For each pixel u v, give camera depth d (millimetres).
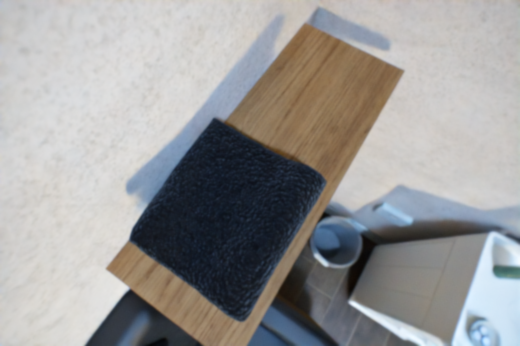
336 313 1443
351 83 467
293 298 1463
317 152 420
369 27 516
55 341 347
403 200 1000
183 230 290
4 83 143
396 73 477
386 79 472
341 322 1429
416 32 475
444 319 723
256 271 265
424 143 692
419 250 1036
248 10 316
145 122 264
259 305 343
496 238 750
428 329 755
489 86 481
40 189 200
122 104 224
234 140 327
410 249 1104
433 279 860
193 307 341
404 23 473
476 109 532
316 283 1492
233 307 258
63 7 148
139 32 200
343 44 497
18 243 209
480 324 688
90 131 211
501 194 688
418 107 608
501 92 478
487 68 458
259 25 361
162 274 354
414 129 671
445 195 827
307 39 499
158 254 278
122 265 356
